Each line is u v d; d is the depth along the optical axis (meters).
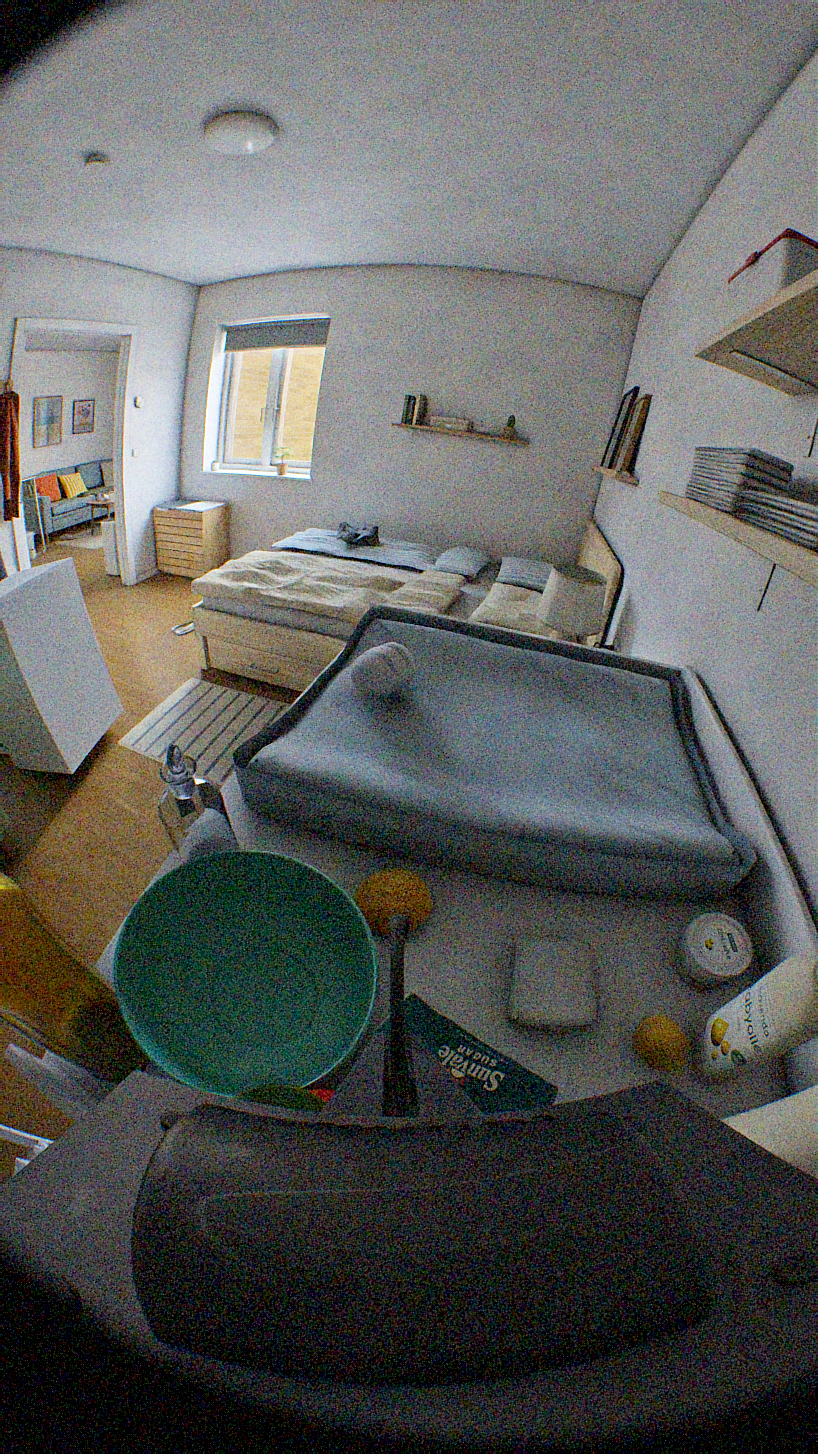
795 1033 0.192
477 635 0.827
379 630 0.775
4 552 1.425
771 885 0.408
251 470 3.152
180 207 0.958
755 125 0.461
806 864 0.396
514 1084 0.144
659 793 0.568
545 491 2.941
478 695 0.700
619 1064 0.276
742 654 0.669
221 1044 0.211
